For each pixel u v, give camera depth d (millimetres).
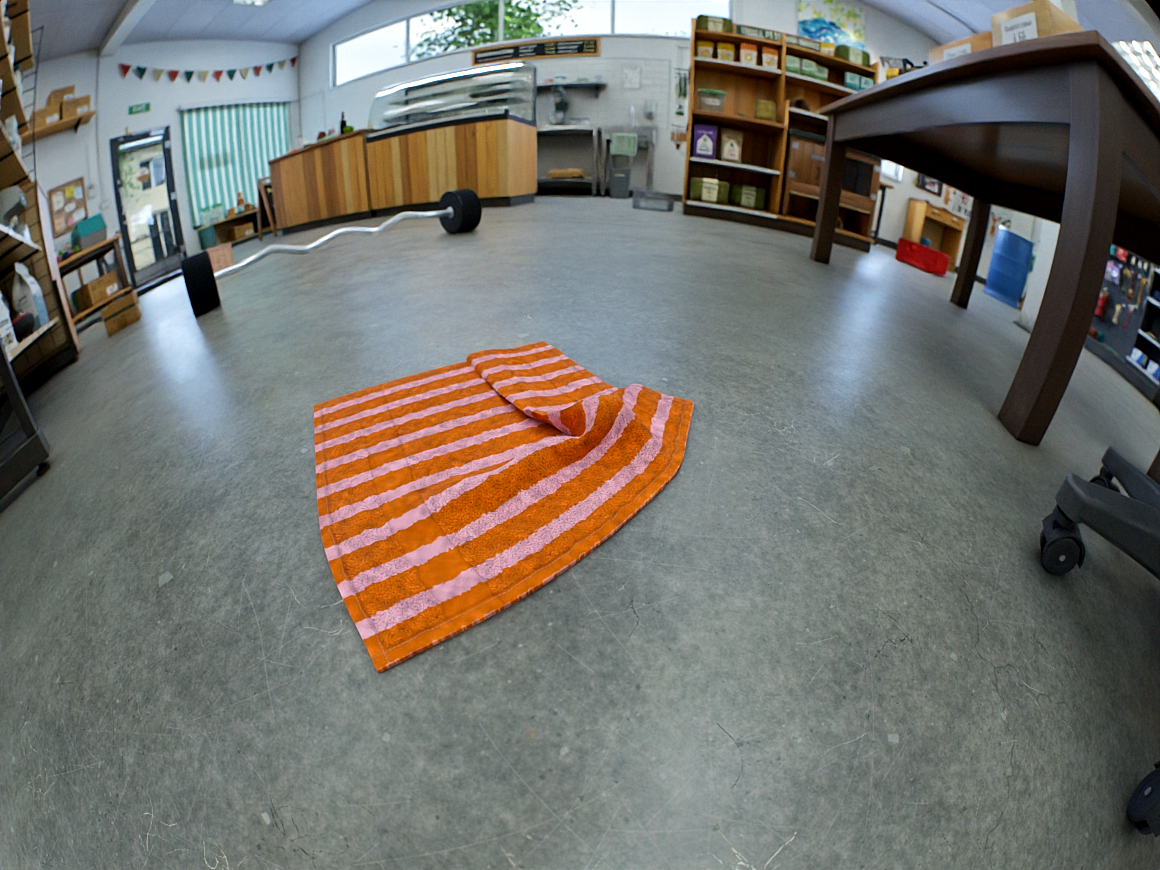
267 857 102
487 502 311
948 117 466
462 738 181
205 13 1618
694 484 347
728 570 273
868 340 696
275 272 1344
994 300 2284
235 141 3670
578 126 3893
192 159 3111
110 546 240
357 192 3056
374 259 1254
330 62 4008
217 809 112
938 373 600
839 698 188
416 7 3422
